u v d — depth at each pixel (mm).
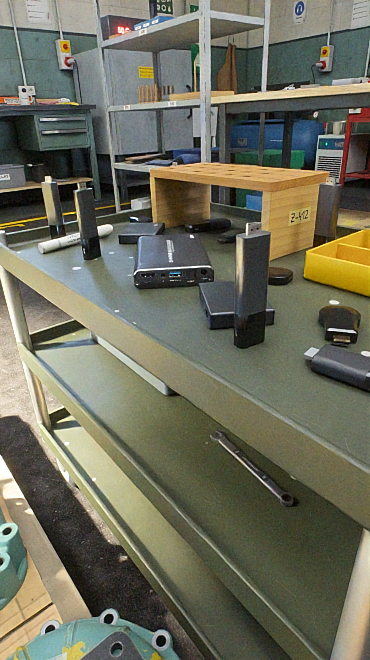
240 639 492
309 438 230
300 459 241
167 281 493
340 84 1560
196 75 4998
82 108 3689
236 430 283
